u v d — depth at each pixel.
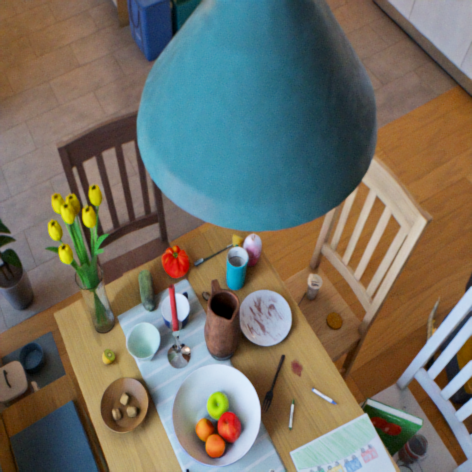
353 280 1.623
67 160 1.458
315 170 0.437
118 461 1.204
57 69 3.100
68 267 2.445
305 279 1.775
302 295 1.747
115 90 2.991
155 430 1.233
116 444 1.222
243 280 1.371
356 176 0.465
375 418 1.318
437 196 2.526
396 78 2.918
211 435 1.153
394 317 2.240
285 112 0.418
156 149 0.473
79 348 1.342
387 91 2.875
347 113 0.443
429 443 1.501
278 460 1.185
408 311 2.249
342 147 0.444
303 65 0.411
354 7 3.227
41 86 3.037
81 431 1.526
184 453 1.203
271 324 1.339
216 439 1.141
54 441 1.516
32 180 2.706
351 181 0.461
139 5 2.861
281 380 1.274
